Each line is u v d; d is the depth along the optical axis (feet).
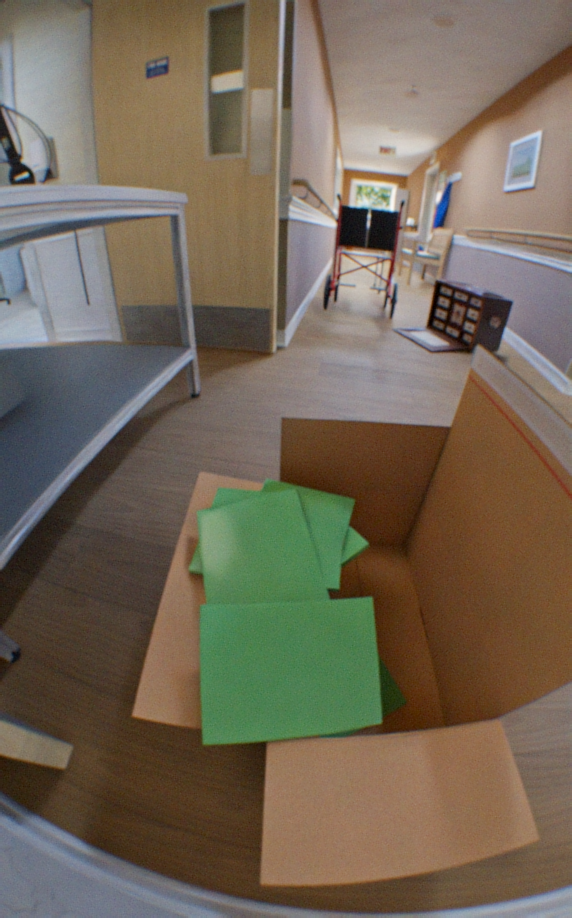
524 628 1.093
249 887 0.933
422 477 2.154
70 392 3.013
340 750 1.066
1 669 1.632
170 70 2.966
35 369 3.554
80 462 2.345
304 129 4.716
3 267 12.994
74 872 0.708
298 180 4.542
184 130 3.607
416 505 2.330
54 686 1.632
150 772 1.351
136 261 5.163
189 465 3.353
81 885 0.634
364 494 2.267
